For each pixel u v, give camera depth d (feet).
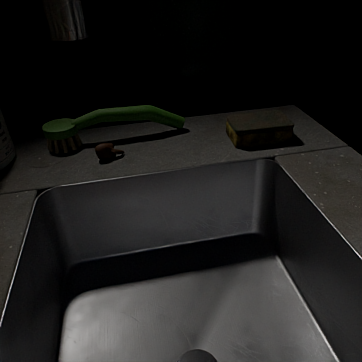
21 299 1.091
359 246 1.121
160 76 2.536
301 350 1.320
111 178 1.540
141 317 1.469
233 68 2.564
